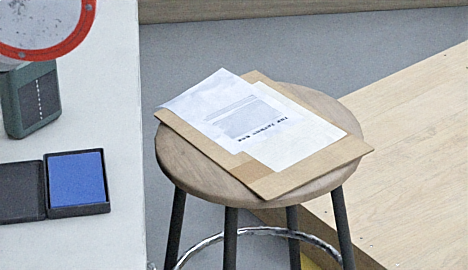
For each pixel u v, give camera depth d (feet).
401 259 7.908
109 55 5.849
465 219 8.208
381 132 9.005
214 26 11.021
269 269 8.463
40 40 3.410
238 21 11.081
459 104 9.267
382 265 7.869
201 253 8.608
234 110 6.976
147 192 9.160
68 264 4.682
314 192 6.451
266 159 6.611
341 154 6.628
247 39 10.835
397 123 9.090
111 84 5.652
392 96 9.369
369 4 11.131
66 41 3.400
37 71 5.228
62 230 4.841
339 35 10.857
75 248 4.755
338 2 11.096
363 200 8.389
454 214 8.252
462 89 9.424
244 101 7.044
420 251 7.965
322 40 10.797
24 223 4.880
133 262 4.684
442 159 8.734
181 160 6.636
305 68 10.448
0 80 5.185
